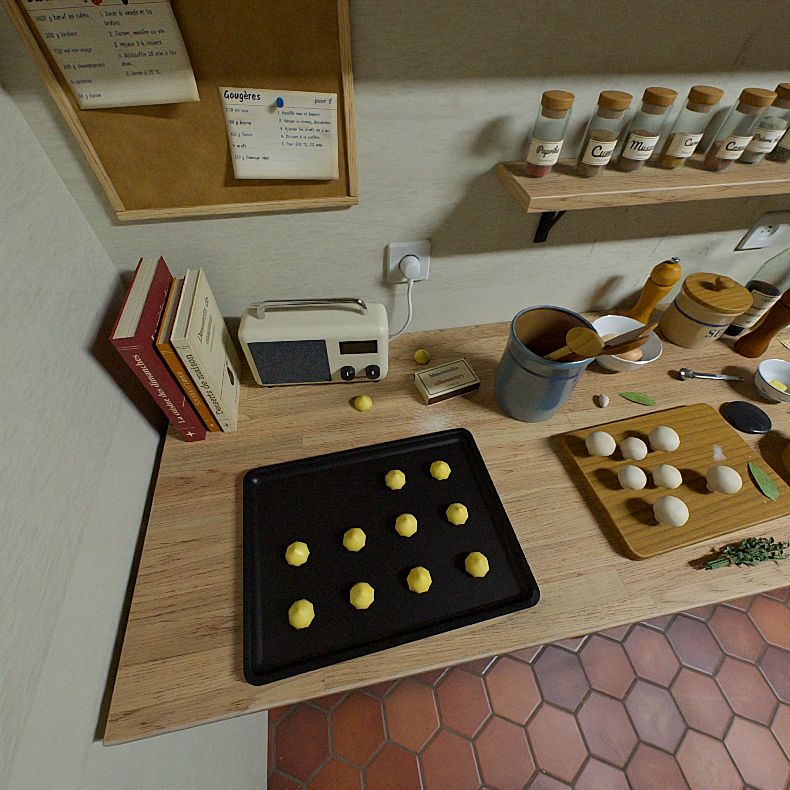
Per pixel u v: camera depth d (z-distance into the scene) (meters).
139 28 0.430
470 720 1.150
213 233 0.632
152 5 0.416
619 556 0.582
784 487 0.635
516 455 0.687
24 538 0.400
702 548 0.592
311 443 0.693
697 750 1.119
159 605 0.528
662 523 0.593
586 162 0.572
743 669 1.243
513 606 0.523
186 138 0.520
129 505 0.593
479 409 0.749
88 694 0.459
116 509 0.559
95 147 0.509
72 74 0.452
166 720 0.454
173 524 0.597
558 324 0.695
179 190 0.566
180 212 0.585
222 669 0.486
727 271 0.928
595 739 1.129
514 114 0.580
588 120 0.606
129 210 0.572
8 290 0.422
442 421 0.729
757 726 1.155
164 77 0.460
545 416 0.712
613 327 0.846
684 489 0.629
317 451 0.683
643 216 0.763
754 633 1.306
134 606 0.527
